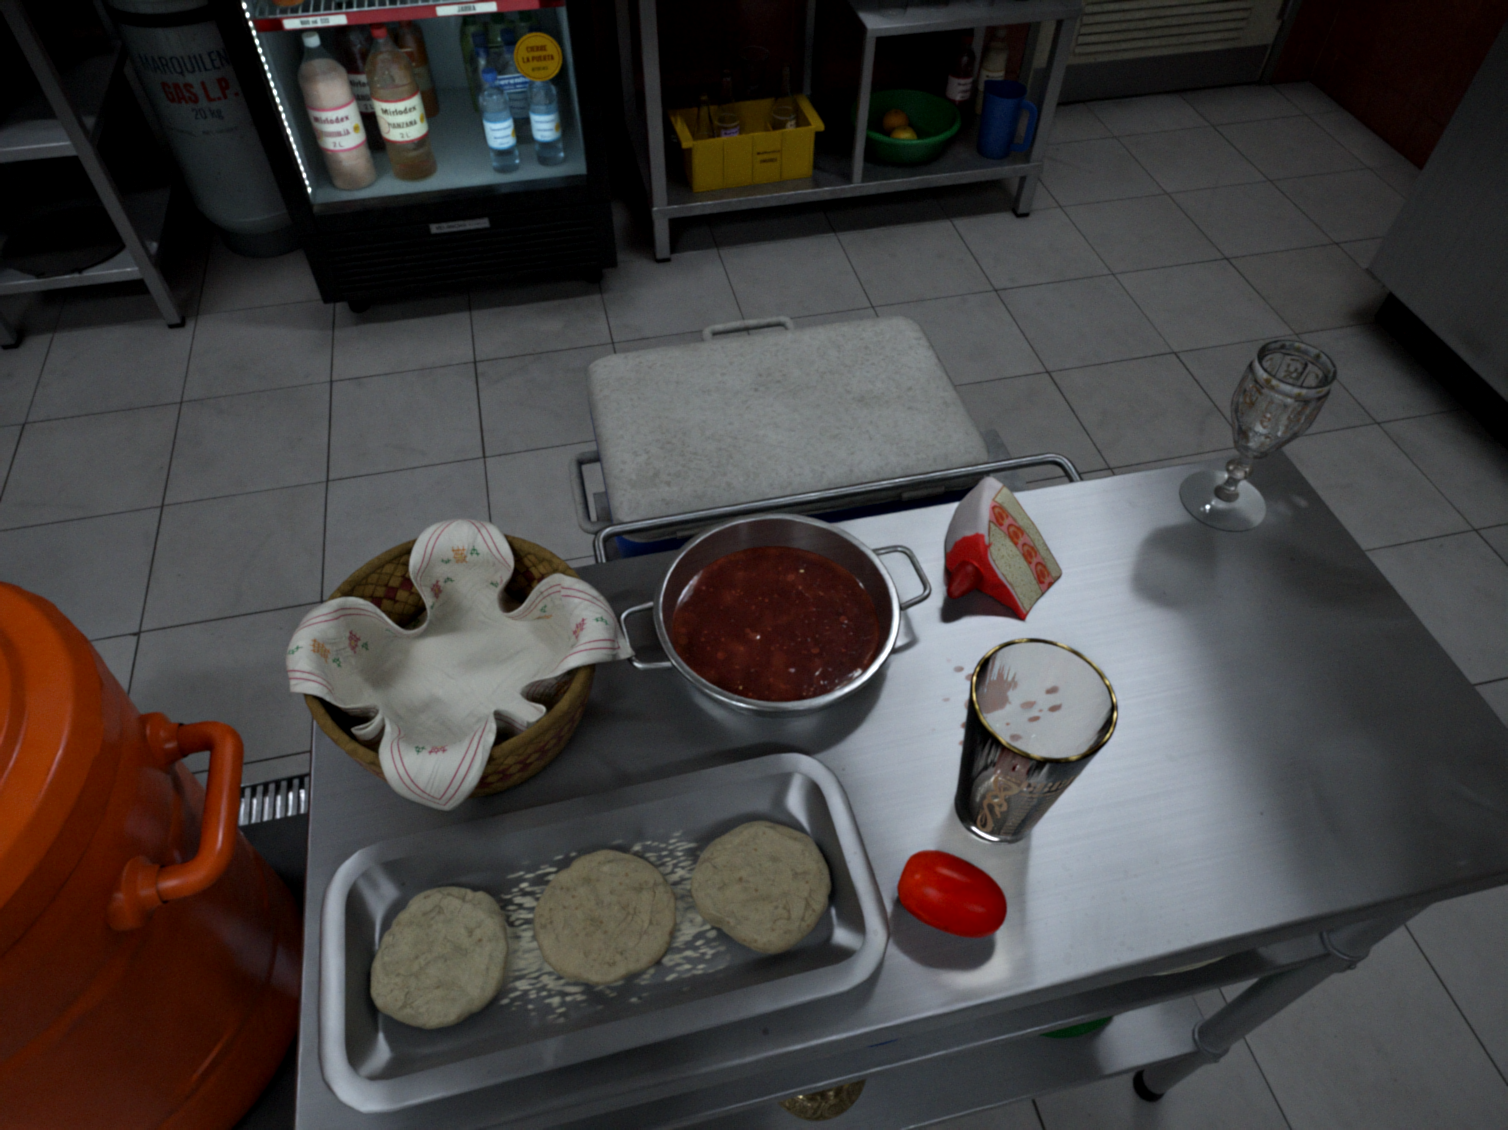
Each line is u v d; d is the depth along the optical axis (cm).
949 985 65.3
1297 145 304.8
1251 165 297.2
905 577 86.8
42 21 239.9
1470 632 190.0
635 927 65.7
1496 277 207.4
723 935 67.1
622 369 123.1
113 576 195.6
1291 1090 139.9
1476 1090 140.1
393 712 77.0
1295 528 90.8
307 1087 61.2
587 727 77.2
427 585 79.9
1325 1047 143.5
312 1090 61.1
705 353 125.2
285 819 105.3
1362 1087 140.2
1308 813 73.2
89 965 63.5
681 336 244.1
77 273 229.4
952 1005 64.6
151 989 70.3
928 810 73.1
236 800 69.8
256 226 254.0
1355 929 90.7
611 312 249.7
